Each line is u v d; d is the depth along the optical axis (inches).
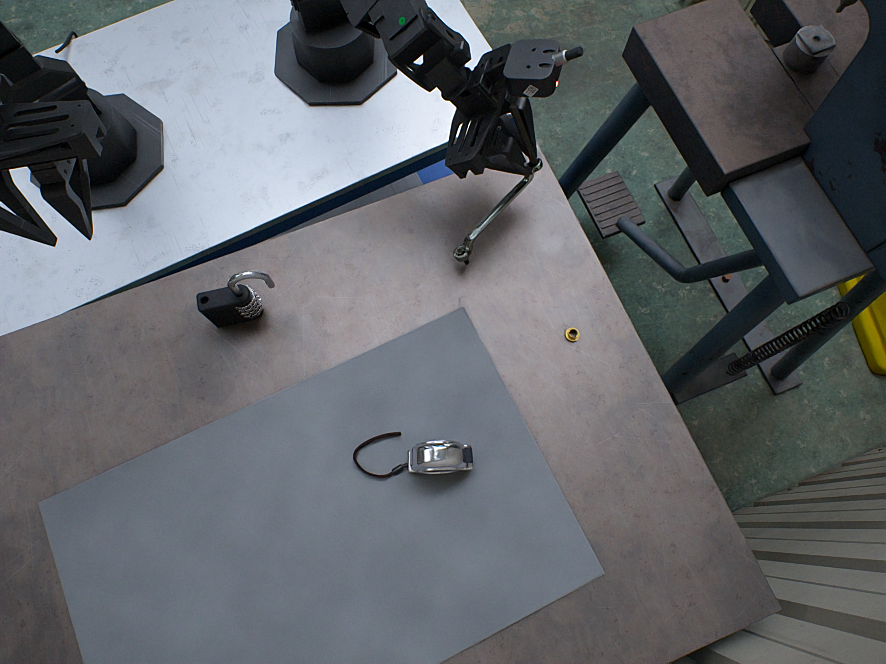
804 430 61.30
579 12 76.73
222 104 39.86
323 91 39.71
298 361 28.92
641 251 67.09
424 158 39.56
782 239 31.59
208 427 27.90
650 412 28.17
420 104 39.82
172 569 26.12
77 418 28.15
